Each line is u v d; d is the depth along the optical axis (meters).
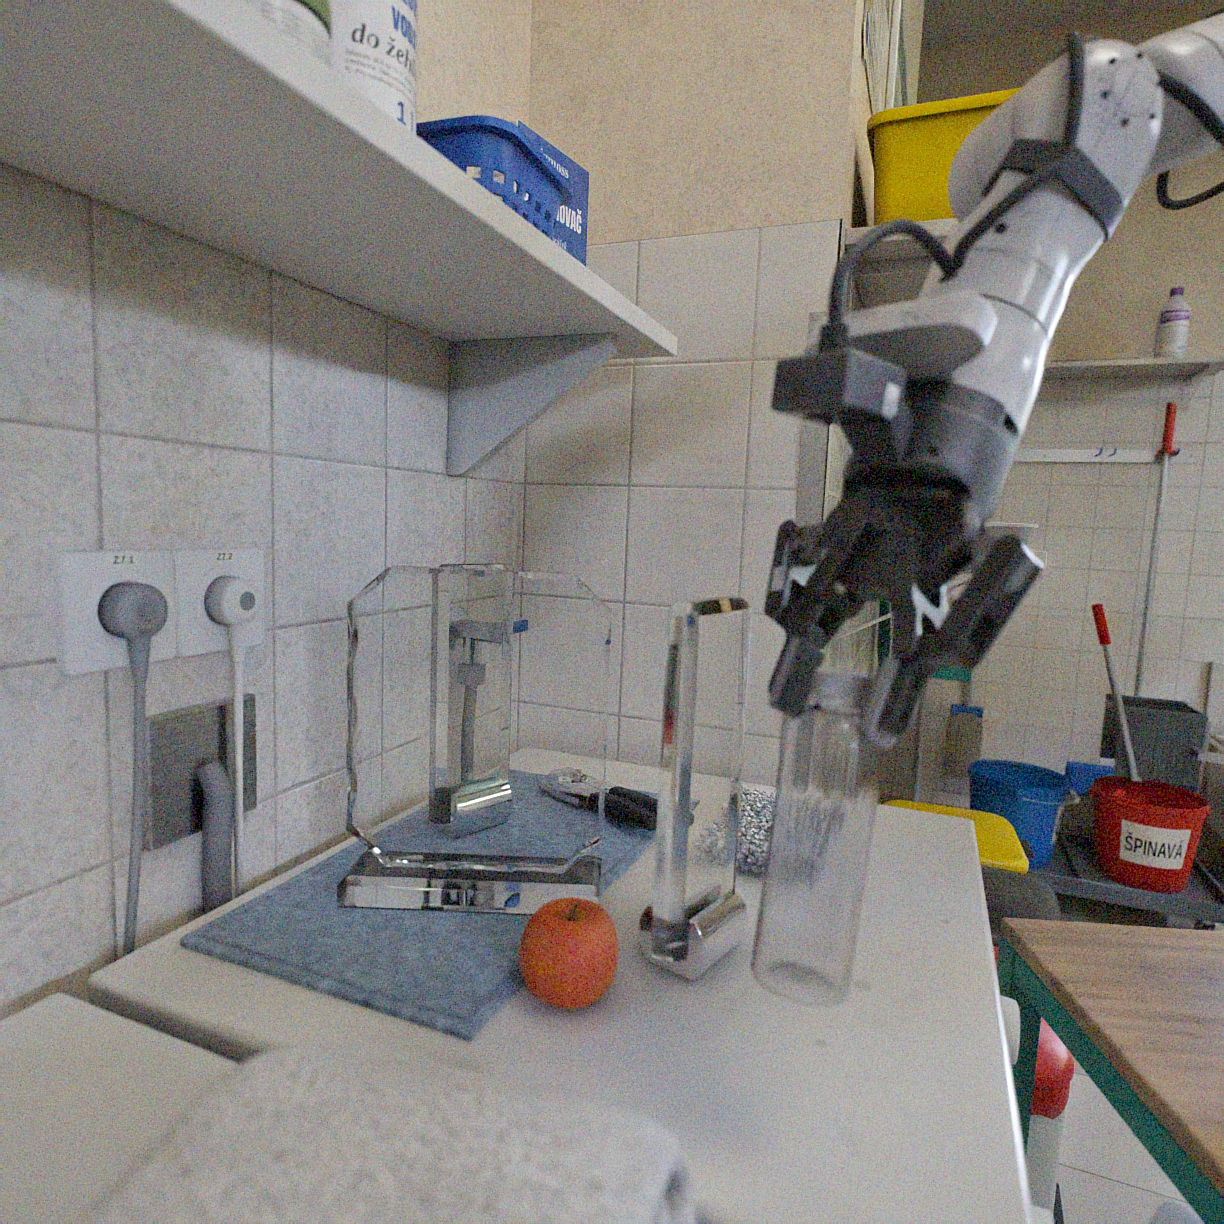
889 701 0.353
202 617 0.596
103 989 0.496
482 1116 0.250
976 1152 0.386
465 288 0.670
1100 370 2.616
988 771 2.673
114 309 0.525
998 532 0.897
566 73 0.978
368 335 0.757
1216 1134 0.469
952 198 0.451
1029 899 1.293
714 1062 0.444
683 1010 0.490
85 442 0.514
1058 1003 0.626
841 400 0.322
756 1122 0.400
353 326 0.737
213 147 0.425
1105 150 0.378
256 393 0.639
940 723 3.048
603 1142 0.245
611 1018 0.479
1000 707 2.962
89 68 0.352
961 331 0.331
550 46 0.982
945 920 0.618
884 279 1.018
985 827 1.602
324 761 0.747
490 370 0.862
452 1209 0.218
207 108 0.384
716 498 0.951
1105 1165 1.449
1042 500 2.847
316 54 0.401
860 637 1.630
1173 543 2.707
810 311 0.890
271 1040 0.448
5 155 0.445
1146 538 2.736
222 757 0.622
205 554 0.595
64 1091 0.403
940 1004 0.507
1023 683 2.924
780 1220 0.344
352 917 0.577
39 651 0.498
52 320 0.489
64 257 0.493
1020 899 1.290
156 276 0.551
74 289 0.500
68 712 0.518
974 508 0.362
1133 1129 0.525
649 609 0.997
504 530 1.028
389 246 0.572
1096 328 2.737
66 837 0.523
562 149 0.989
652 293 0.959
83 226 0.502
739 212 0.913
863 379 0.326
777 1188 0.361
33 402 0.483
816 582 0.397
